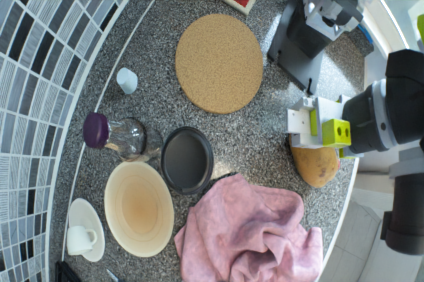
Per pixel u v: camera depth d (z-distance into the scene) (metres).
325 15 0.179
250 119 0.287
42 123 0.162
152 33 0.299
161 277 0.259
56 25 0.129
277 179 0.279
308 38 0.254
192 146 0.177
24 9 0.062
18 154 0.115
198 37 0.291
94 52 0.235
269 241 0.217
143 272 0.259
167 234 0.253
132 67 0.292
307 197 0.277
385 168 0.565
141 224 0.263
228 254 0.244
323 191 0.278
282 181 0.279
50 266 0.196
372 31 0.214
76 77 0.215
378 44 0.218
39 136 0.160
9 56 0.063
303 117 0.161
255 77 0.286
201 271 0.227
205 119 0.286
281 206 0.269
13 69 0.077
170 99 0.288
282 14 0.301
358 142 0.122
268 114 0.288
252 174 0.279
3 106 0.072
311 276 0.207
